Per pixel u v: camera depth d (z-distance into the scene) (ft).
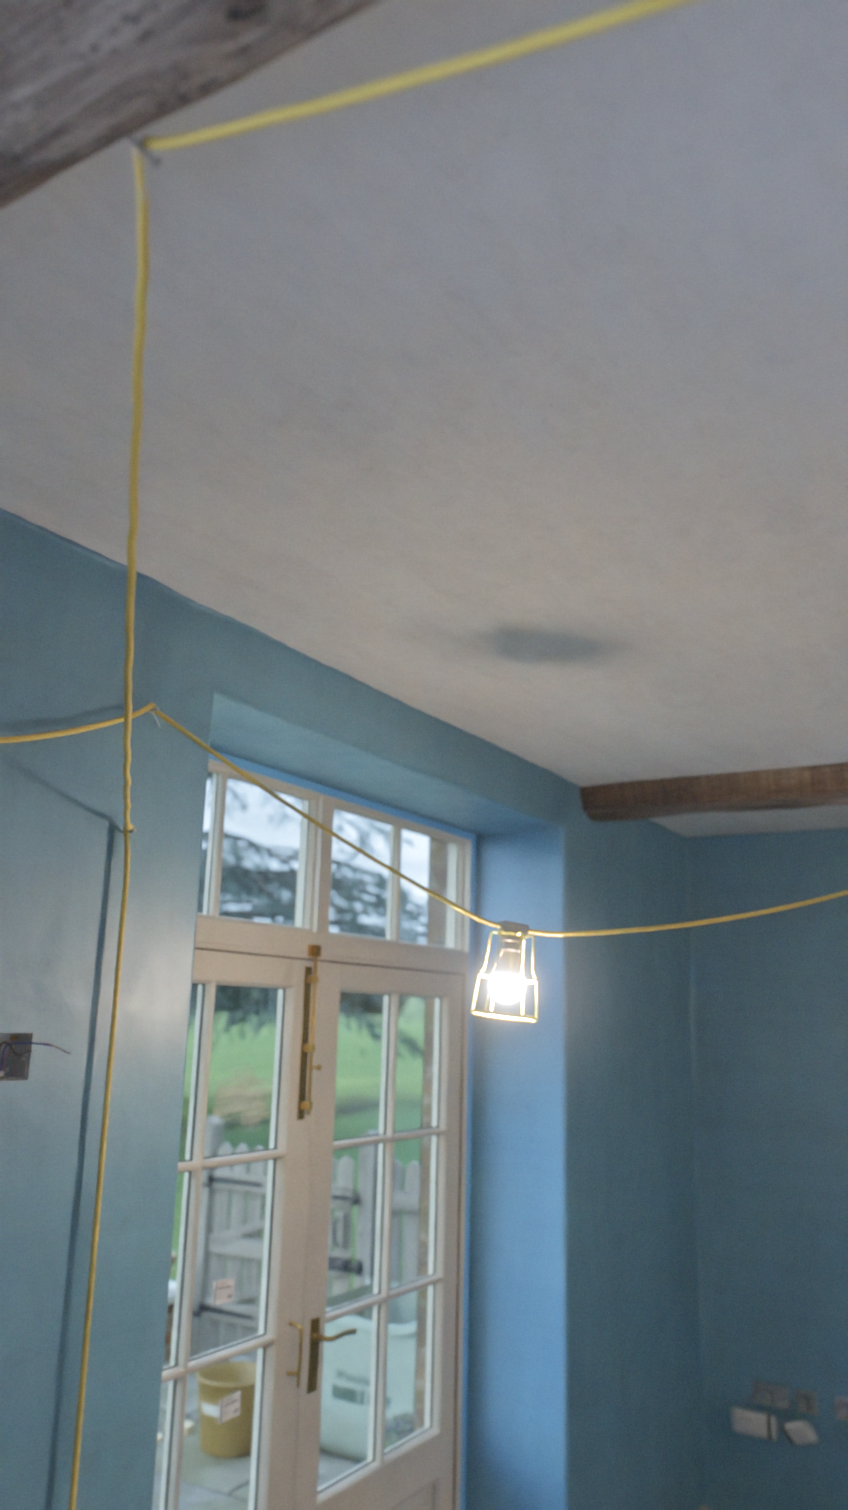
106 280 4.182
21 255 4.056
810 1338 13.975
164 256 4.040
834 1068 14.515
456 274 4.093
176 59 2.739
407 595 7.219
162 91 2.851
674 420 5.040
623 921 13.736
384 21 3.061
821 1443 13.662
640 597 7.143
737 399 4.857
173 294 4.253
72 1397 5.981
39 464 5.614
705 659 8.316
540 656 8.353
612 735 10.587
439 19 3.050
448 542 6.398
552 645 8.101
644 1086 13.797
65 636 6.465
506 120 3.386
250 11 2.604
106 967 6.485
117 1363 6.266
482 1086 12.317
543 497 5.816
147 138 3.112
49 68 2.813
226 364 4.702
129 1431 6.292
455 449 5.351
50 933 6.160
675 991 15.163
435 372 4.718
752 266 4.005
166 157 3.571
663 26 3.052
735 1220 14.737
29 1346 5.781
